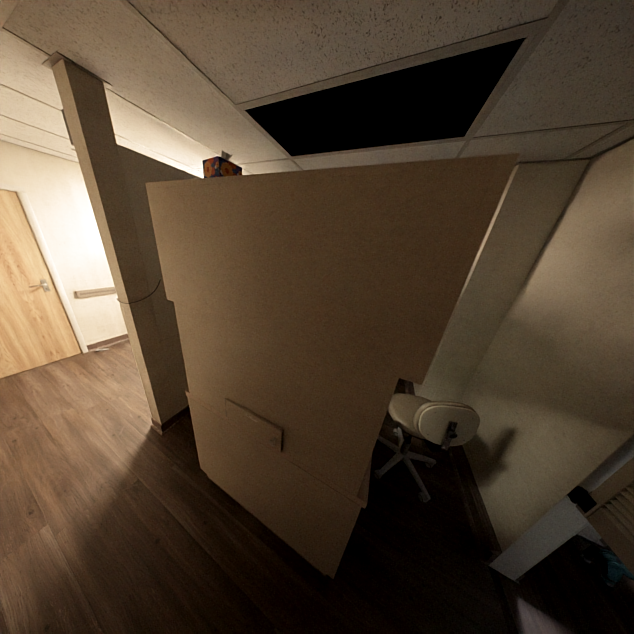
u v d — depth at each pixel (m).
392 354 0.460
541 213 1.246
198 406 1.033
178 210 0.651
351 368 0.524
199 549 1.040
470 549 1.139
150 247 1.221
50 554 0.978
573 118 0.829
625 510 0.665
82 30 0.663
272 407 0.737
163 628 0.824
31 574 0.918
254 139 1.263
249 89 0.849
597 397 0.792
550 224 1.242
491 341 1.566
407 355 0.444
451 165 0.319
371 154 1.305
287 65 0.717
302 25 0.582
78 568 0.946
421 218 0.357
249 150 1.424
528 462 1.008
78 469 1.327
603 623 0.941
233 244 0.584
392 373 0.474
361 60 0.670
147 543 1.043
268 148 1.365
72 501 1.172
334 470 0.681
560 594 1.013
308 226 0.461
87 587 0.899
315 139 1.188
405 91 0.776
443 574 1.039
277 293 0.563
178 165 1.891
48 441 1.477
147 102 1.003
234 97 0.906
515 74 0.661
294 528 0.947
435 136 1.042
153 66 0.780
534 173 1.211
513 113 0.835
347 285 0.460
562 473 0.845
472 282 1.510
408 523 1.224
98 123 0.907
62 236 2.141
